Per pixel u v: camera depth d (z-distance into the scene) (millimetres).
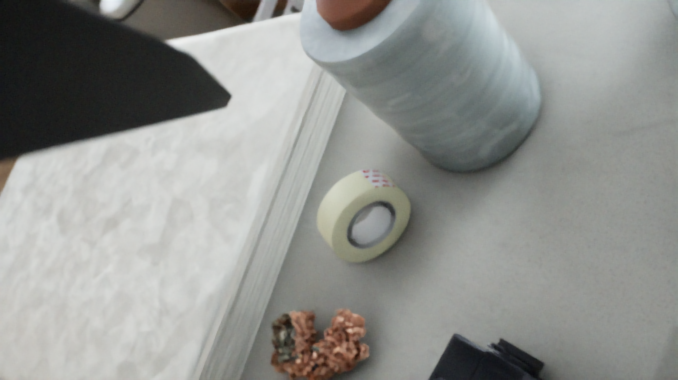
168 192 501
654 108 307
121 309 474
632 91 318
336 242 349
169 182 507
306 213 437
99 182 589
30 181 702
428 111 307
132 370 433
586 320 286
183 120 534
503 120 328
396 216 362
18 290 604
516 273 317
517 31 383
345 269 392
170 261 459
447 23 275
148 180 530
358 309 372
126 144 585
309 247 421
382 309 361
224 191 452
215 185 462
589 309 287
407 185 388
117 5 1720
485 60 300
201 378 389
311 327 370
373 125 430
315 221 428
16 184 726
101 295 501
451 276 341
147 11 1730
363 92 300
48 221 626
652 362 262
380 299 365
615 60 332
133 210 525
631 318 274
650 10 331
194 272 434
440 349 327
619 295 281
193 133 515
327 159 446
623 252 288
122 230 523
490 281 325
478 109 314
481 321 319
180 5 1774
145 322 447
